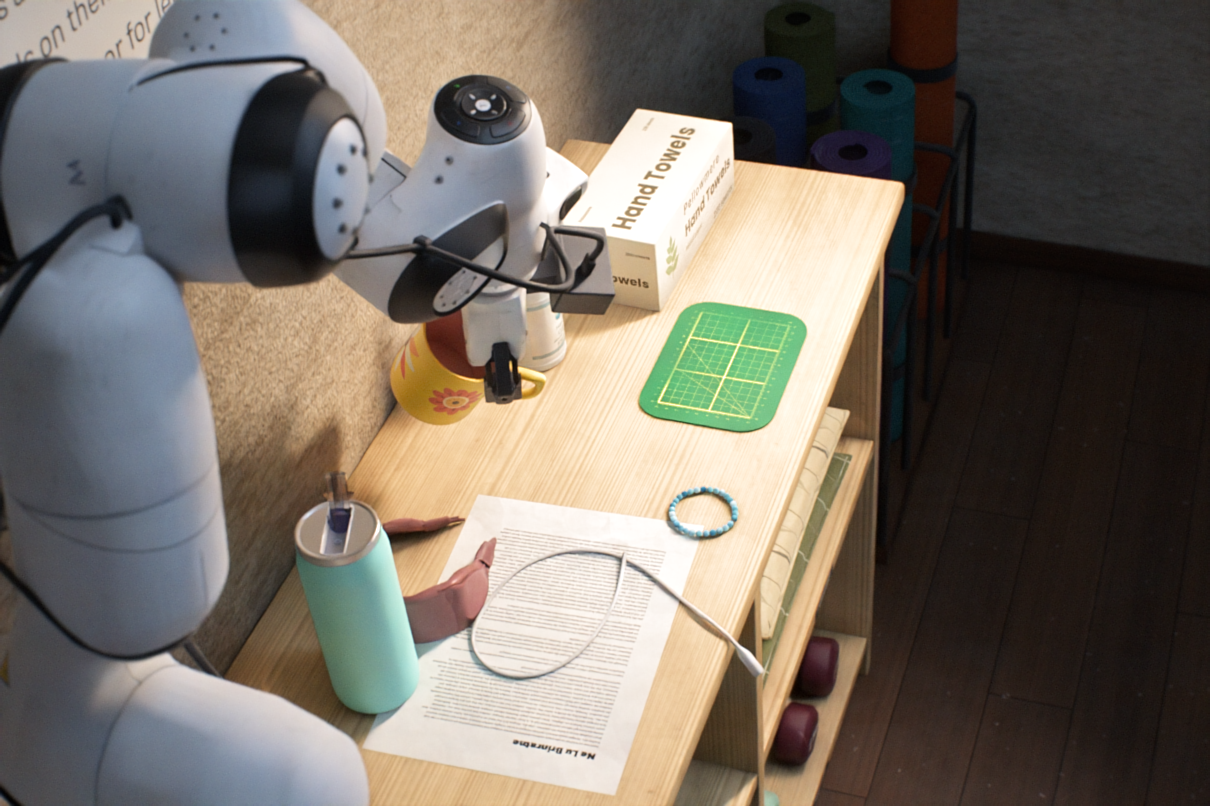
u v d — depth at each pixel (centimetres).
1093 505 263.5
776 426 164.3
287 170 81.7
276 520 152.4
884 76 239.0
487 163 121.9
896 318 257.3
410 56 162.5
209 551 87.4
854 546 227.5
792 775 221.6
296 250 83.3
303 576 133.2
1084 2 273.0
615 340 176.0
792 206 190.8
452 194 122.0
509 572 153.2
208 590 88.0
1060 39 278.8
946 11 258.3
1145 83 278.1
